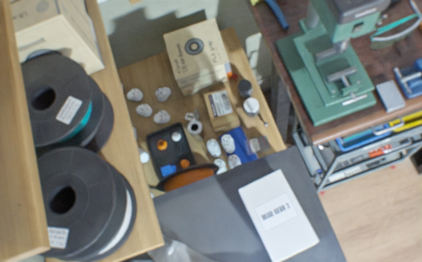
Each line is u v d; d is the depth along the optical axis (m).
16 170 0.444
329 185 2.096
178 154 1.526
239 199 0.917
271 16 1.289
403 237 2.101
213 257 0.881
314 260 0.849
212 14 1.673
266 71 2.309
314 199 0.892
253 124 1.526
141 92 1.632
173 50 1.519
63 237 0.682
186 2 1.553
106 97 0.915
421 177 2.191
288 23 1.271
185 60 1.496
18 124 0.465
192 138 1.543
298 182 0.910
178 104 1.602
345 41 0.932
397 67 1.167
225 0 1.618
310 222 0.877
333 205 2.208
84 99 0.770
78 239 0.677
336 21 0.801
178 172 1.090
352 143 1.502
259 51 2.077
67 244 0.677
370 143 1.496
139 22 1.569
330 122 1.139
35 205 0.428
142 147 1.560
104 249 0.779
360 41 1.213
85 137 0.811
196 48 1.507
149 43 1.711
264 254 0.868
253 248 0.875
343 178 2.098
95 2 1.023
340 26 0.821
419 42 1.184
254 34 1.916
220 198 0.924
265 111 1.537
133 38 1.646
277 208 0.808
